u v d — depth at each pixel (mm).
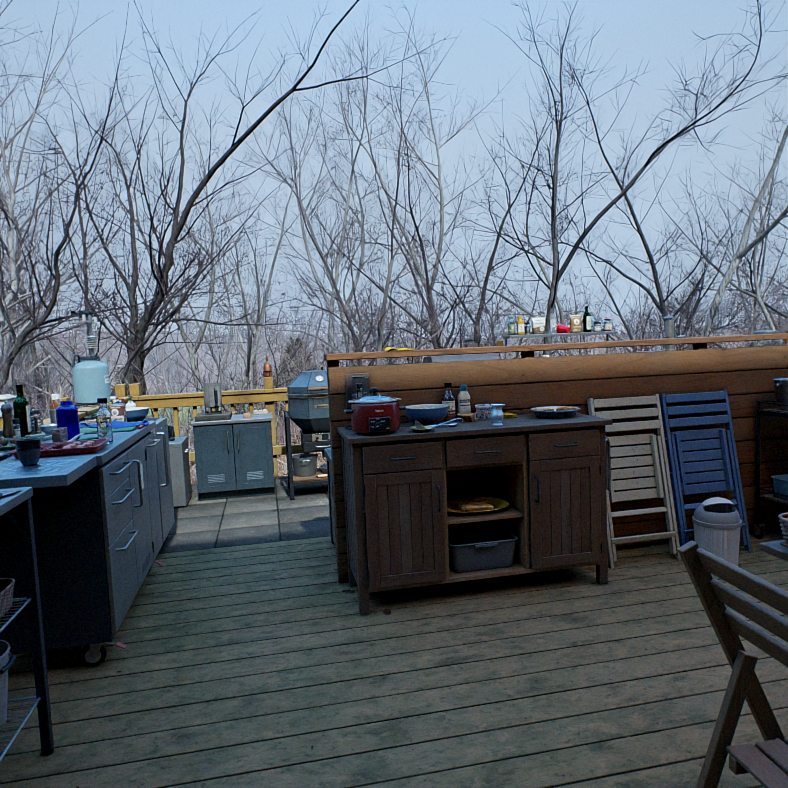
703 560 1200
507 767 1866
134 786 1854
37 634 1983
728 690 1234
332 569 3605
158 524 3605
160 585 3470
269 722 2144
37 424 3233
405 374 3354
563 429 3108
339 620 2924
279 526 4554
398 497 2944
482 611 2955
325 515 4778
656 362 3652
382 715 2156
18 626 2460
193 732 2106
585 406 3581
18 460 2391
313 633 2809
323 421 5345
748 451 3824
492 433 2997
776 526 3905
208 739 2064
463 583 3311
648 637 2632
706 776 1230
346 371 3288
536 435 3057
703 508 3421
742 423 3800
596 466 3135
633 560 3541
